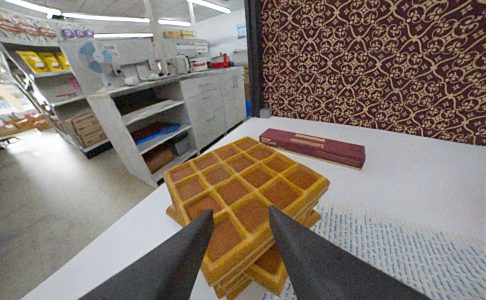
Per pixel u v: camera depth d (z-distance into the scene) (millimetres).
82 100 1942
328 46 408
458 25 262
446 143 359
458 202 209
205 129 1738
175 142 1496
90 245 204
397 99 390
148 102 1405
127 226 233
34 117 4860
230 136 492
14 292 686
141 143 1265
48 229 1015
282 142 376
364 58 381
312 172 179
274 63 508
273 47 481
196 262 59
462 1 248
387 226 197
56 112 1690
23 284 711
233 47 6357
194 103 1505
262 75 551
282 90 546
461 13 255
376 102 422
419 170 284
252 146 254
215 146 443
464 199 212
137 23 5198
